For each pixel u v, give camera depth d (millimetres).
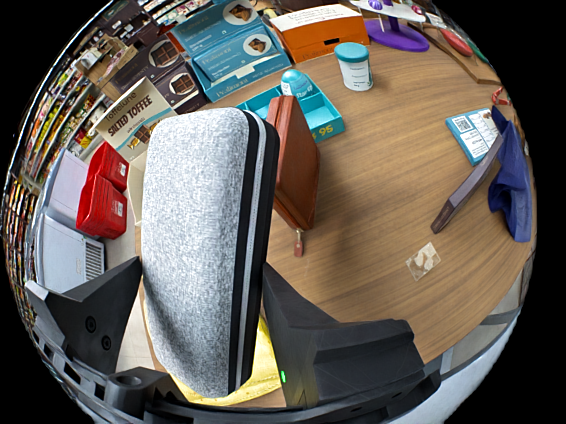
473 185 152
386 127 289
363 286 240
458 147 237
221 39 387
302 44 355
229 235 96
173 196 98
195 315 98
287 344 73
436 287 205
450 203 160
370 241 253
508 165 154
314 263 268
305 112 340
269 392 229
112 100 2333
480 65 222
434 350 177
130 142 362
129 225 1797
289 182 205
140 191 410
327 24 312
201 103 437
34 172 2451
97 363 64
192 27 344
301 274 269
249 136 93
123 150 371
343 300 242
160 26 608
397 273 229
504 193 181
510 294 575
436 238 222
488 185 202
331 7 321
